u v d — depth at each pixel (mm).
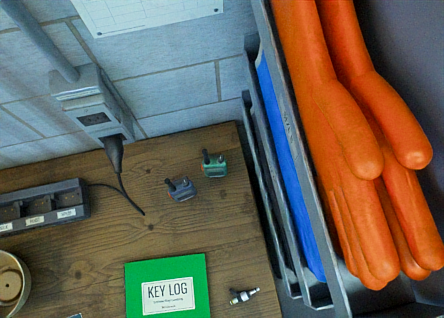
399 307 398
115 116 797
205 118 1076
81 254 1043
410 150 300
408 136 304
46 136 970
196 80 857
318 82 357
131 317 985
